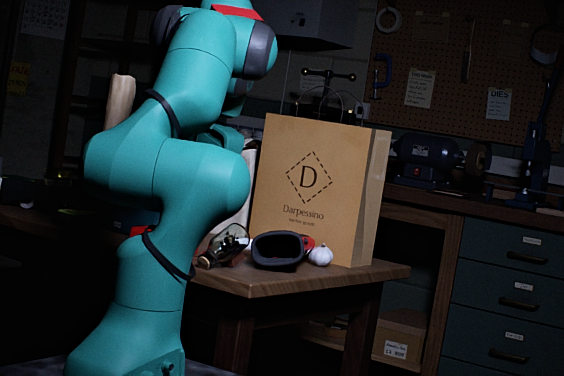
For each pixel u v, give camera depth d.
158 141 1.380
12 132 4.677
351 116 3.655
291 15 4.003
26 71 4.675
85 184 1.387
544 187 3.359
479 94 3.828
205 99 1.430
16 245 2.202
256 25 1.602
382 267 2.206
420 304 3.982
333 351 4.208
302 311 2.030
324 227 2.159
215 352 1.850
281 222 2.214
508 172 3.743
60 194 2.257
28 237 2.178
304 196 2.185
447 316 3.294
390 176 3.850
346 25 4.107
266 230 2.233
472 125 3.843
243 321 1.828
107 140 1.382
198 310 1.895
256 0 4.105
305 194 2.184
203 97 1.427
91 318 4.432
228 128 2.112
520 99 3.729
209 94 1.435
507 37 3.761
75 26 4.550
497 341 3.174
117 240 2.015
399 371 4.026
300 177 2.191
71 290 4.964
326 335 3.724
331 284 1.990
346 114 3.661
